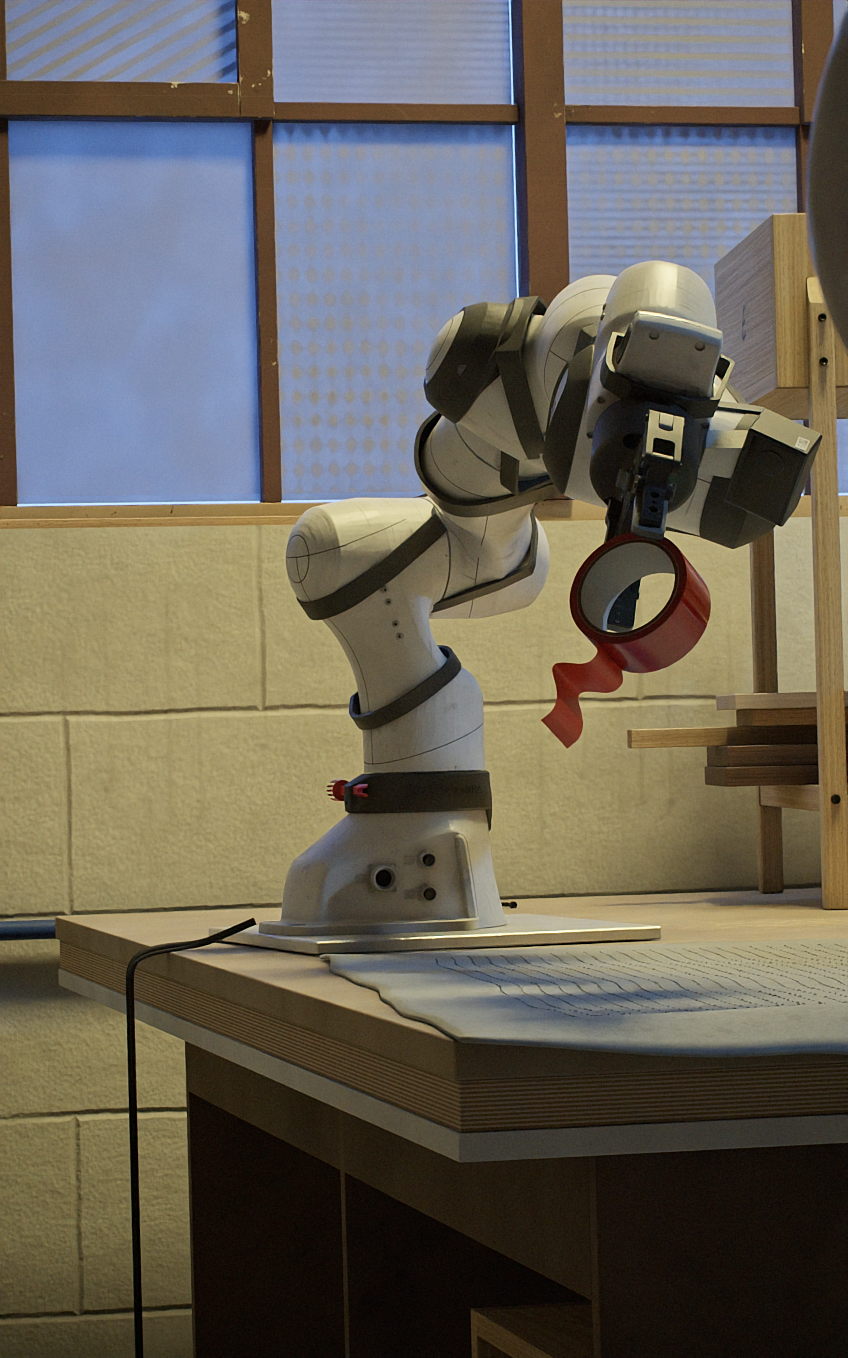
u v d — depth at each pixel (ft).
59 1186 14.358
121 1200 14.407
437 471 11.123
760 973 9.485
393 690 11.395
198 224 14.864
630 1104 7.890
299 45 14.964
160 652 14.477
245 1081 12.407
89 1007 14.394
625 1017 7.923
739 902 13.517
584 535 14.844
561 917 11.911
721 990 8.914
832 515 12.788
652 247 15.257
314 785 14.596
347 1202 10.889
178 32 14.859
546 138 15.027
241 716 14.540
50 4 14.753
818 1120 7.970
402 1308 10.918
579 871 14.815
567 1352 8.981
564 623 14.820
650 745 13.431
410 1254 10.925
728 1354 8.321
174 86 14.734
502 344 10.387
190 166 14.862
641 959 10.188
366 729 11.457
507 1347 9.341
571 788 14.814
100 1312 14.383
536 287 15.007
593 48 15.221
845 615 15.068
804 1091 7.971
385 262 15.022
